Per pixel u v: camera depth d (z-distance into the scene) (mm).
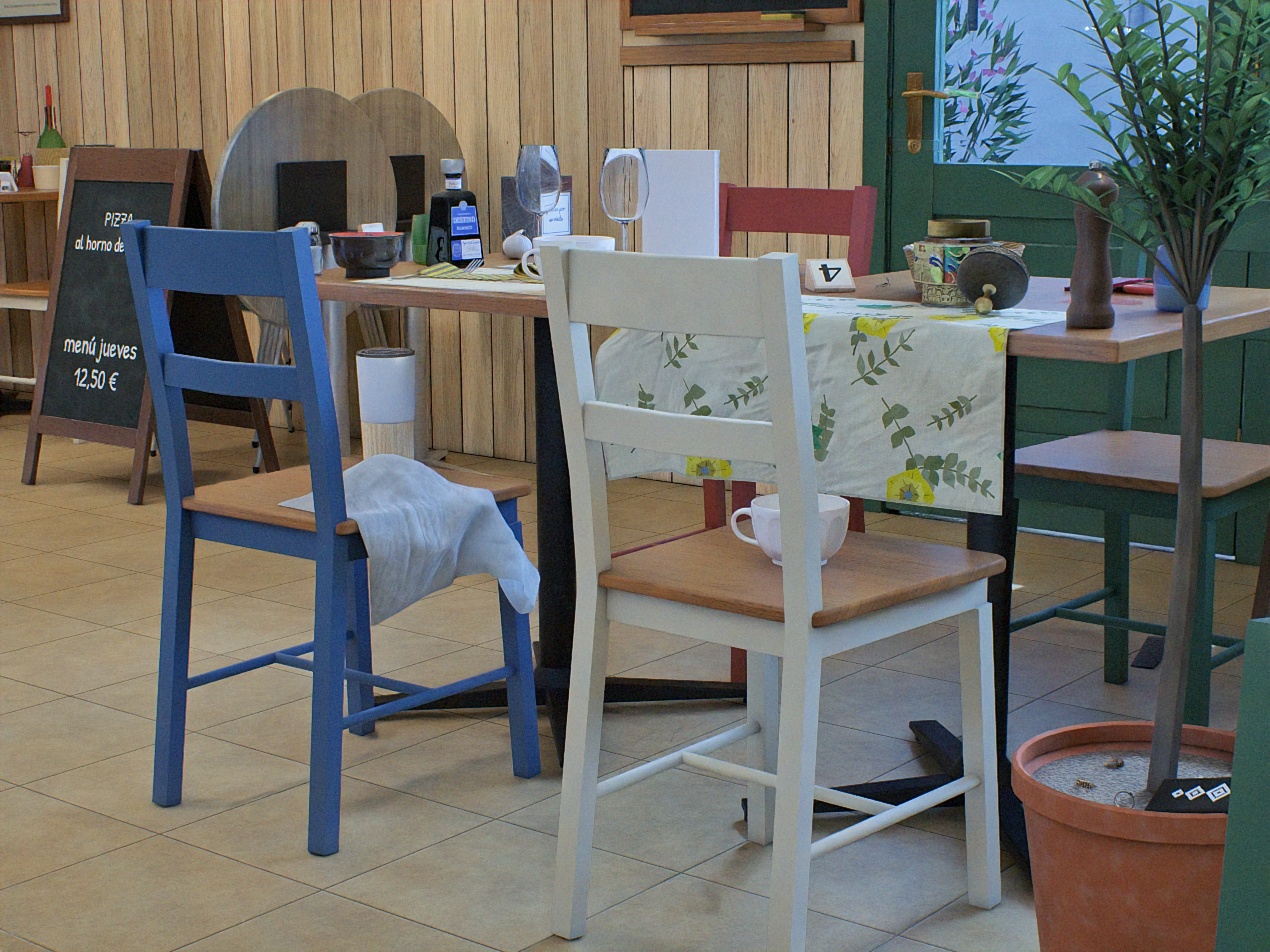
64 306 5465
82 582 4370
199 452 5979
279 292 2660
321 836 2771
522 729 3070
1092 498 3096
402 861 2755
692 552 2540
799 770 2251
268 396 2728
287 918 2566
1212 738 2318
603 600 2448
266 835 2856
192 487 2931
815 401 2585
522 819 2913
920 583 2373
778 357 2159
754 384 2647
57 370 5457
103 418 5318
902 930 2515
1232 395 4427
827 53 4923
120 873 2720
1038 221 4670
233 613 4096
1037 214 4657
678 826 2880
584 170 5478
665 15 5204
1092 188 2401
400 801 2991
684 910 2582
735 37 5106
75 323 5429
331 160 5063
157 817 2932
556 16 5460
